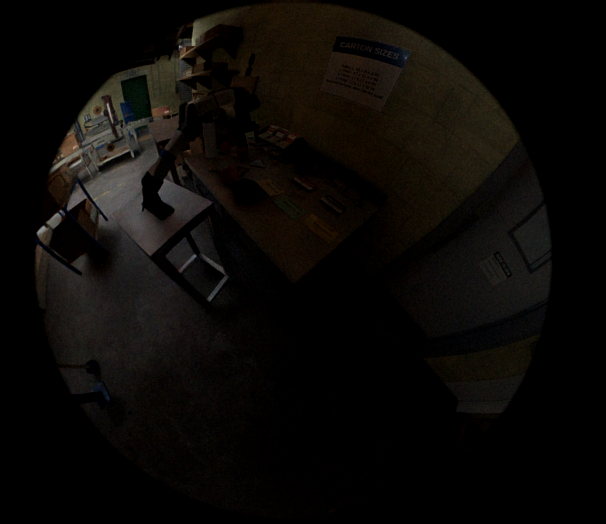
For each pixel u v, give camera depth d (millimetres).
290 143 729
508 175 214
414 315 1091
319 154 822
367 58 320
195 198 555
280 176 672
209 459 475
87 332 591
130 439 329
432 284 857
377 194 719
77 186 1226
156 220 453
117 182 1520
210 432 603
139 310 887
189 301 1062
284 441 674
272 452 609
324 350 1115
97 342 604
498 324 485
